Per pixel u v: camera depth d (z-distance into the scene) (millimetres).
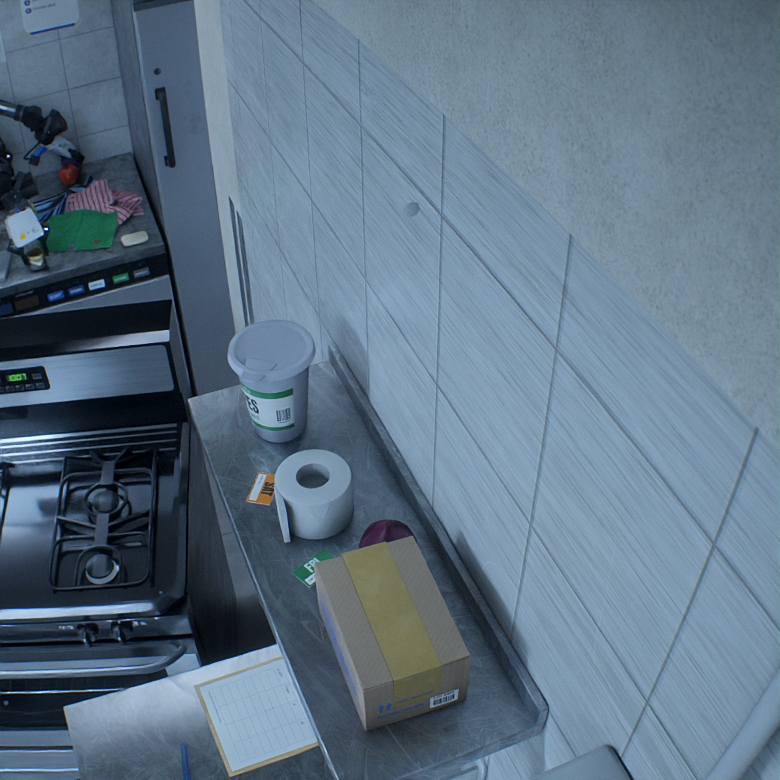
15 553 1911
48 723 2159
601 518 672
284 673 1685
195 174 2681
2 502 2021
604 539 676
